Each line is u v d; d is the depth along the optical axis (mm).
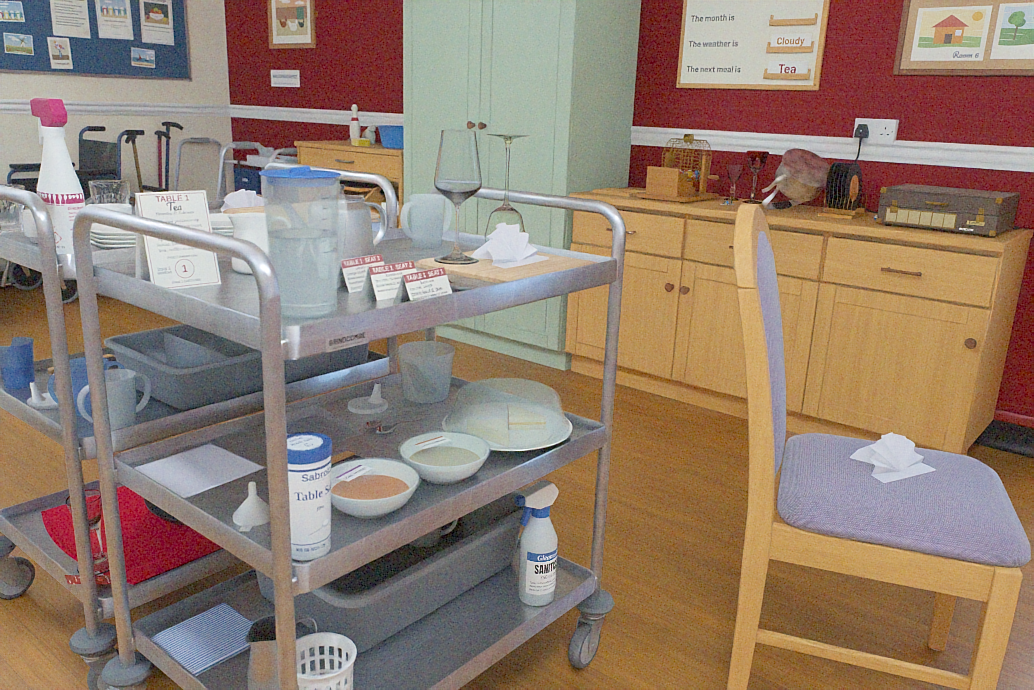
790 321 3031
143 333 1880
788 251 2979
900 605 2067
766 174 3461
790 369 3067
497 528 1660
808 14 3215
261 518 1266
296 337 1029
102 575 1691
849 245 2839
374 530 1260
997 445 3085
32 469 2624
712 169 3609
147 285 1224
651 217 3308
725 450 2969
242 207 1936
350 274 1315
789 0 3250
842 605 2058
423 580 1560
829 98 3242
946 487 1571
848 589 2128
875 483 1577
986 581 1421
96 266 1324
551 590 1658
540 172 3592
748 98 3448
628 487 2652
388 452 1539
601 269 1517
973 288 2621
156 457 1482
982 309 2618
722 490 2656
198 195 1315
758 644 1895
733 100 3490
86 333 1336
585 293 3594
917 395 2798
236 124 5805
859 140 3155
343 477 1313
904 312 2767
